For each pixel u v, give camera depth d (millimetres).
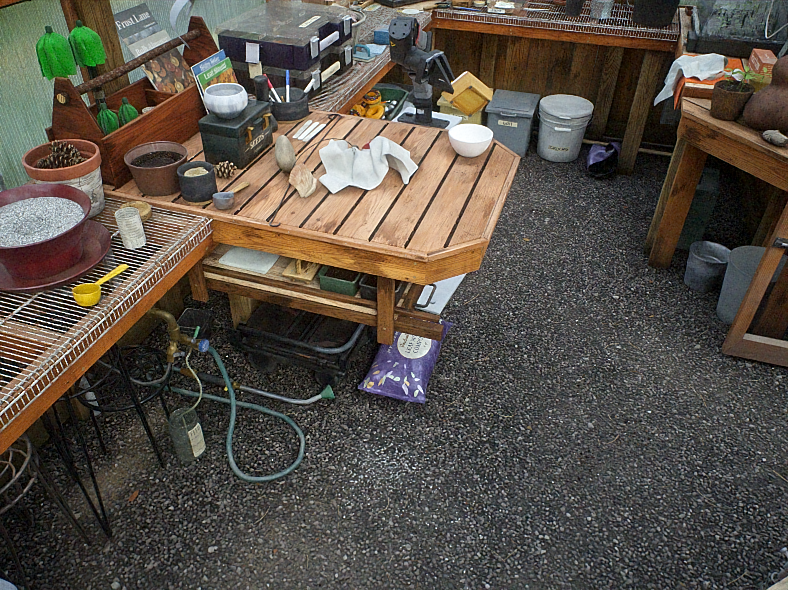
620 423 2205
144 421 1860
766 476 2049
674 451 2117
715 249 2813
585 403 2279
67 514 1697
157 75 2107
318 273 1818
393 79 4319
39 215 1502
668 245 2863
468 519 1900
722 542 1860
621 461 2081
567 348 2509
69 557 1795
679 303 2736
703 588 1756
